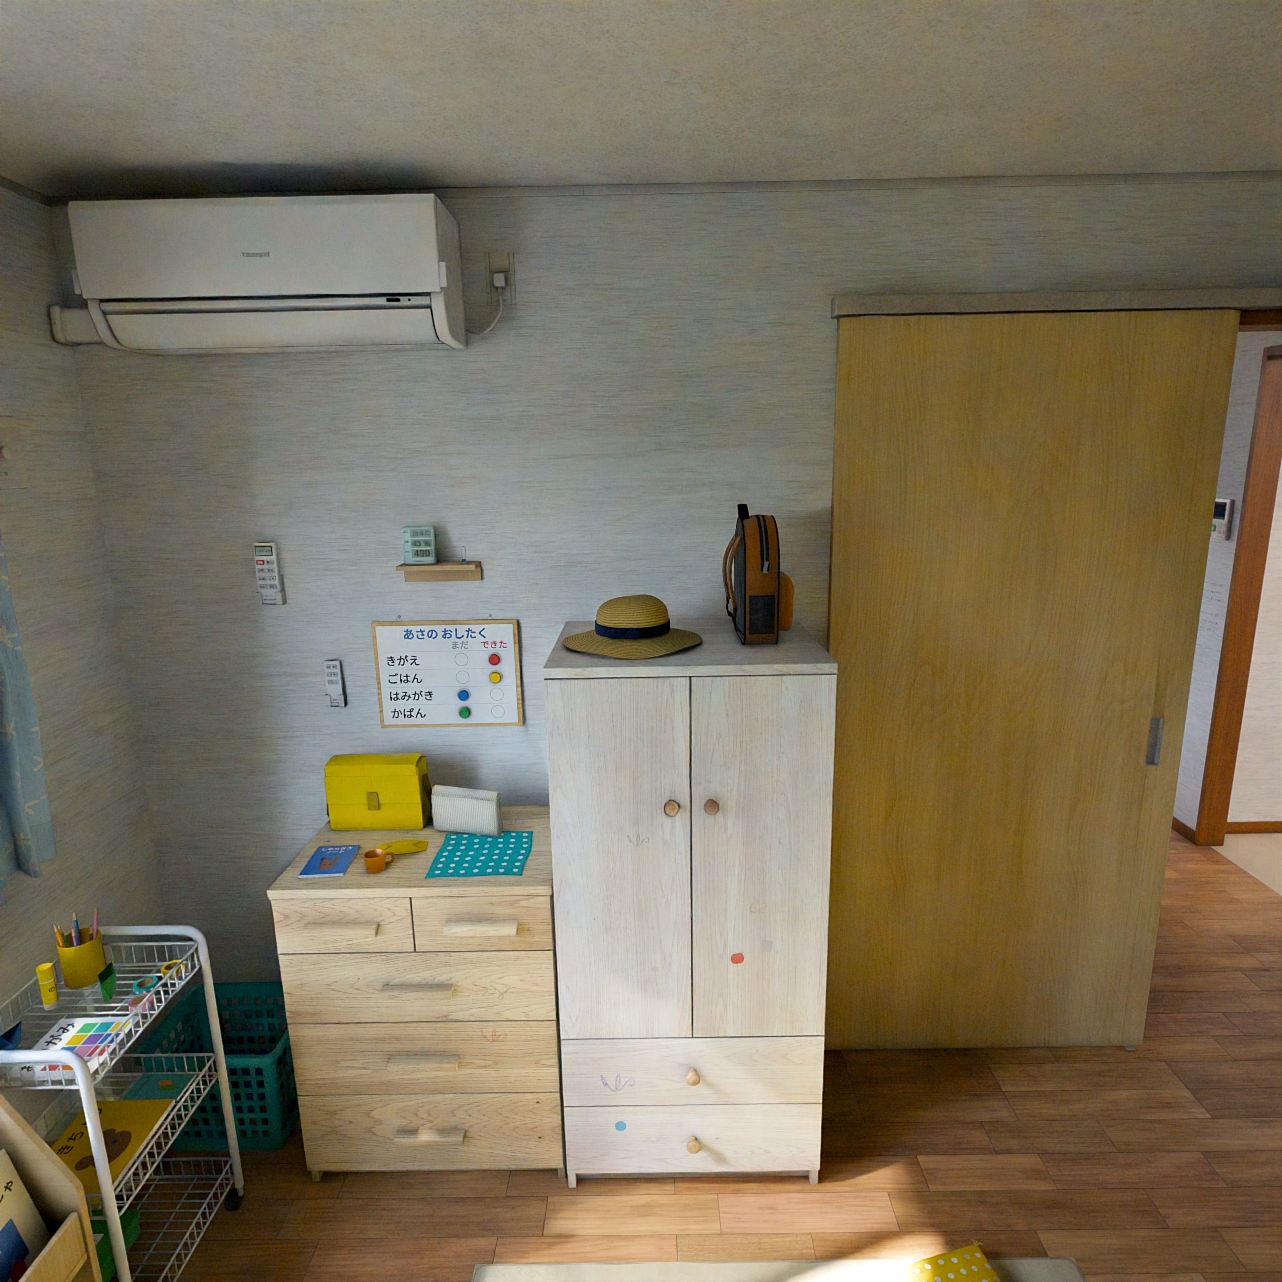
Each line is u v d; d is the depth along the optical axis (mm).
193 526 2142
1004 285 2006
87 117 1525
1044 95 1508
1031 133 1687
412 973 1884
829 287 2008
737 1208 1945
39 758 1736
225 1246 1874
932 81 1442
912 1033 2426
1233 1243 1837
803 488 2116
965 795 2258
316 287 1791
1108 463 2058
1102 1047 2446
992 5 1200
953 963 2374
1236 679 3492
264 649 2216
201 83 1398
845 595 2134
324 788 2305
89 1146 1666
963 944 2360
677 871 1796
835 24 1245
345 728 2265
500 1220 1926
